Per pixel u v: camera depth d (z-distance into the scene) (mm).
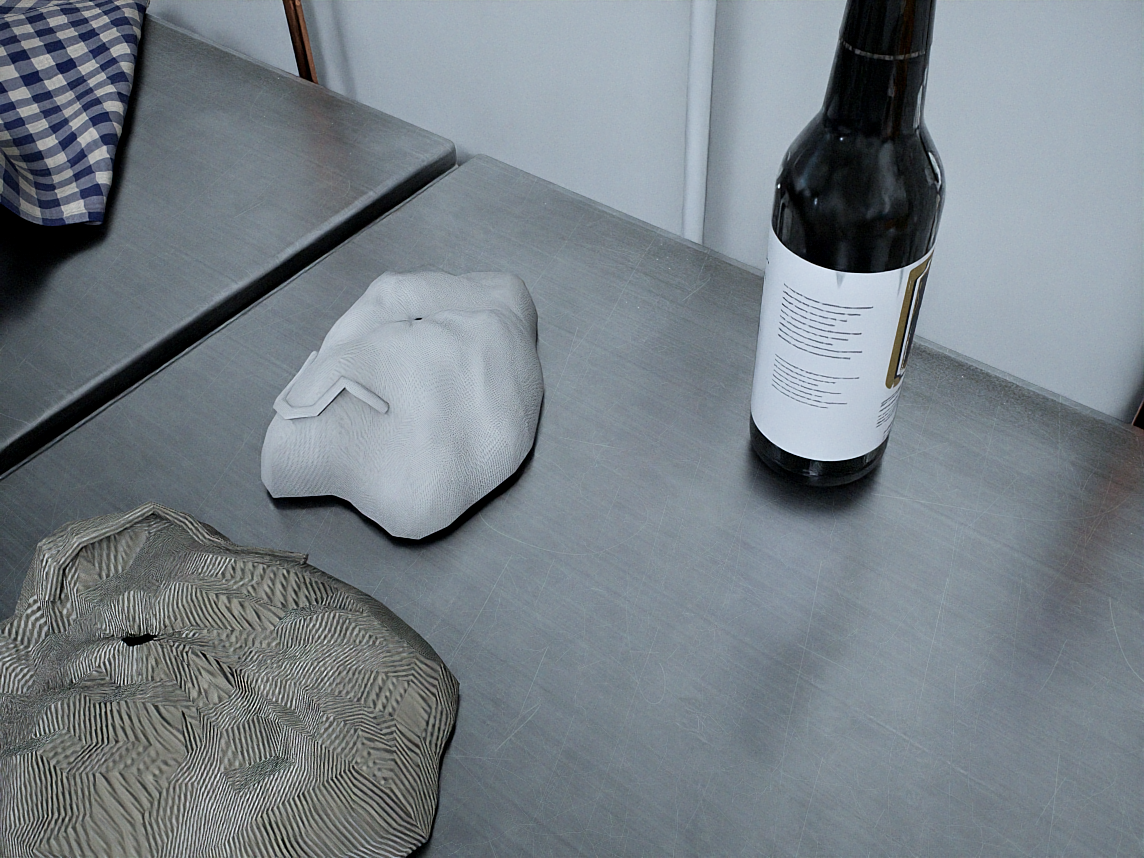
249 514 568
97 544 493
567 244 716
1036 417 598
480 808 456
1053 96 603
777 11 677
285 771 416
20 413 624
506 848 444
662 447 591
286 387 576
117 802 411
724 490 569
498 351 577
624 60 774
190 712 428
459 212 744
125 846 410
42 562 488
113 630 447
